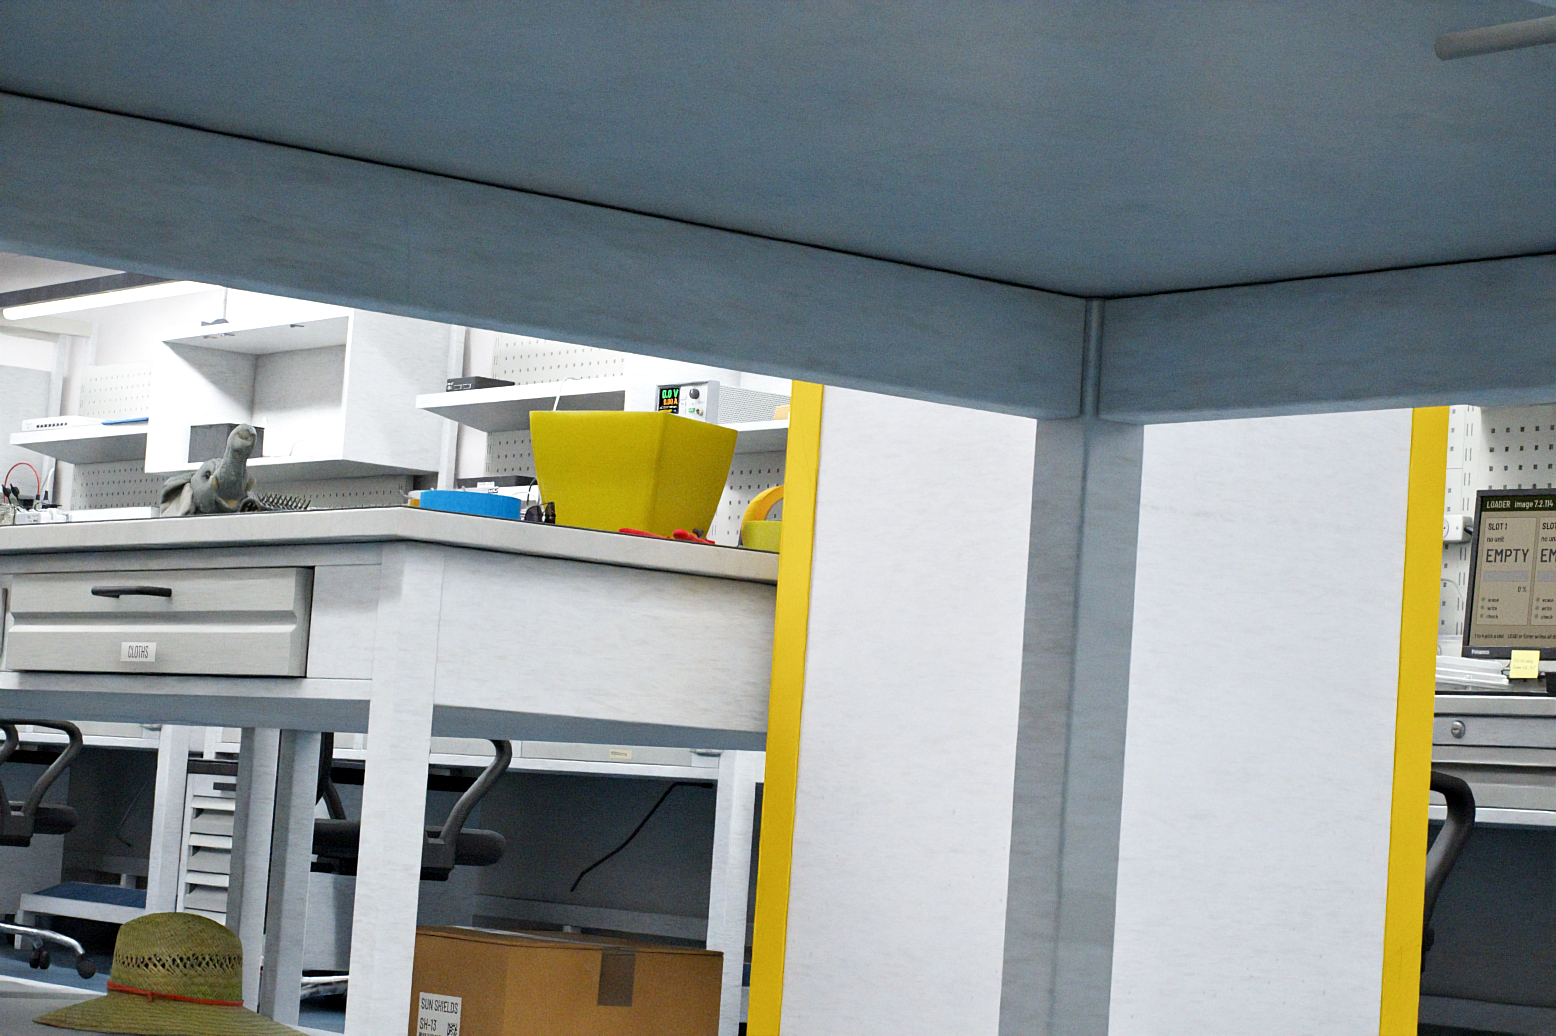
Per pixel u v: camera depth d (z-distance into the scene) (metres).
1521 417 7.245
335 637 3.951
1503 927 7.097
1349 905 3.859
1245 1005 3.762
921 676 3.842
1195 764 3.729
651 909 9.323
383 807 3.825
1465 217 1.511
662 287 1.645
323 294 1.541
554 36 1.281
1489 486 7.295
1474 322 1.606
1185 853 3.717
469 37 1.292
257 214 1.520
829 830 3.935
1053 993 1.769
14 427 12.384
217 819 9.435
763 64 1.303
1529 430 7.225
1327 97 1.293
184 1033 5.167
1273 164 1.425
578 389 9.475
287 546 4.054
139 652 4.267
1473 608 6.941
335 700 3.974
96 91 1.444
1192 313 1.749
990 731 3.745
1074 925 1.777
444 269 1.575
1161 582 3.708
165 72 1.395
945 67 1.287
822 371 1.699
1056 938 1.771
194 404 11.246
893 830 3.850
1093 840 1.786
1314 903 3.827
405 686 3.841
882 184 1.529
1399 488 3.925
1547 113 1.294
